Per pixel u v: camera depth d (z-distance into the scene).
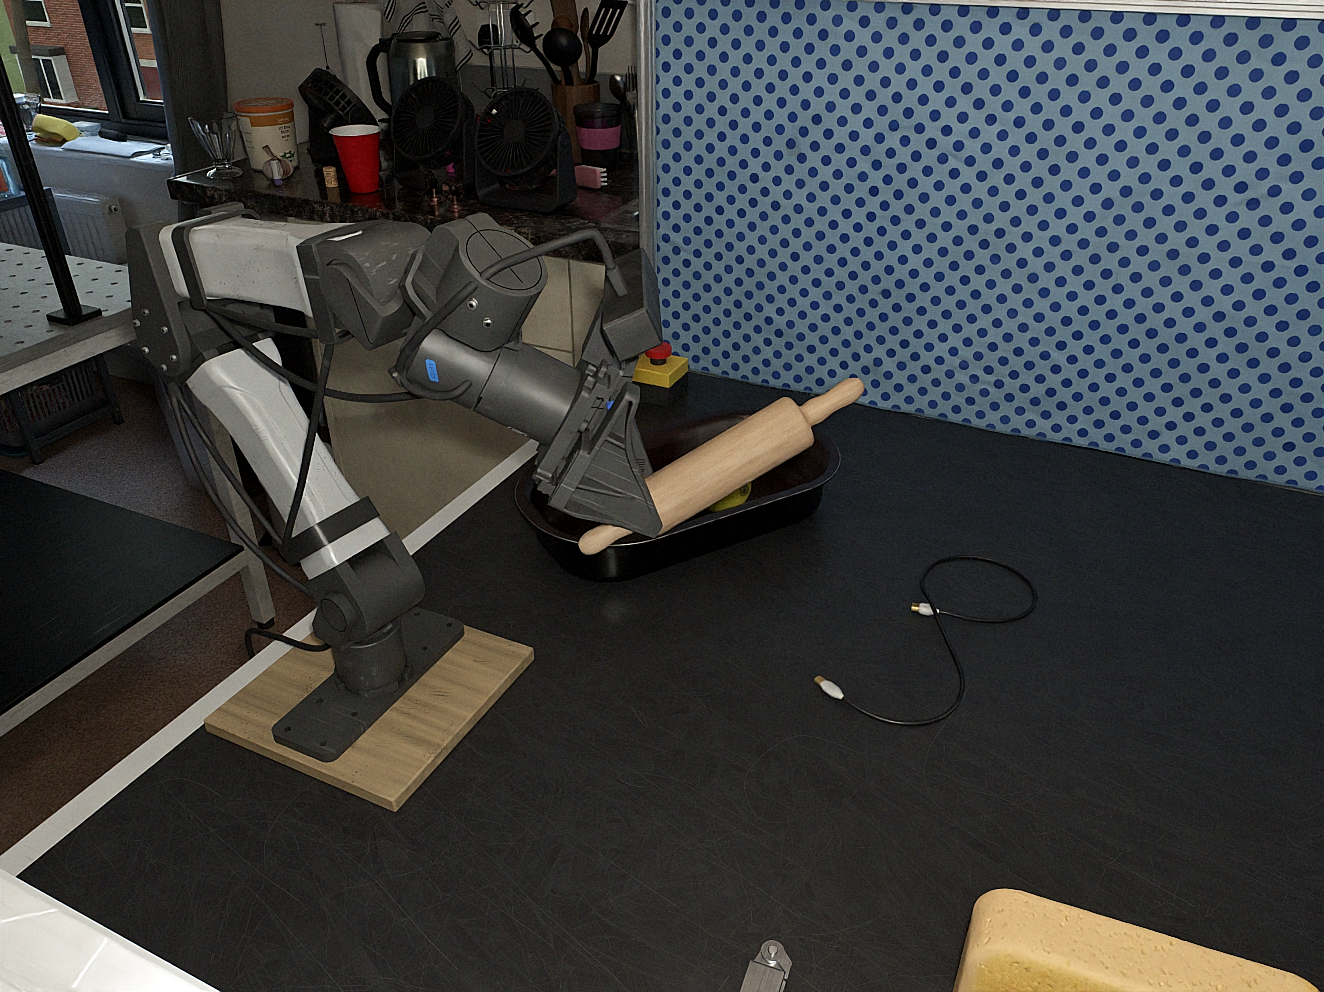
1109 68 1.141
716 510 1.191
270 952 0.715
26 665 1.774
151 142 3.023
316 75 1.955
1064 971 0.554
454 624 0.994
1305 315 1.172
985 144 1.239
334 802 0.833
